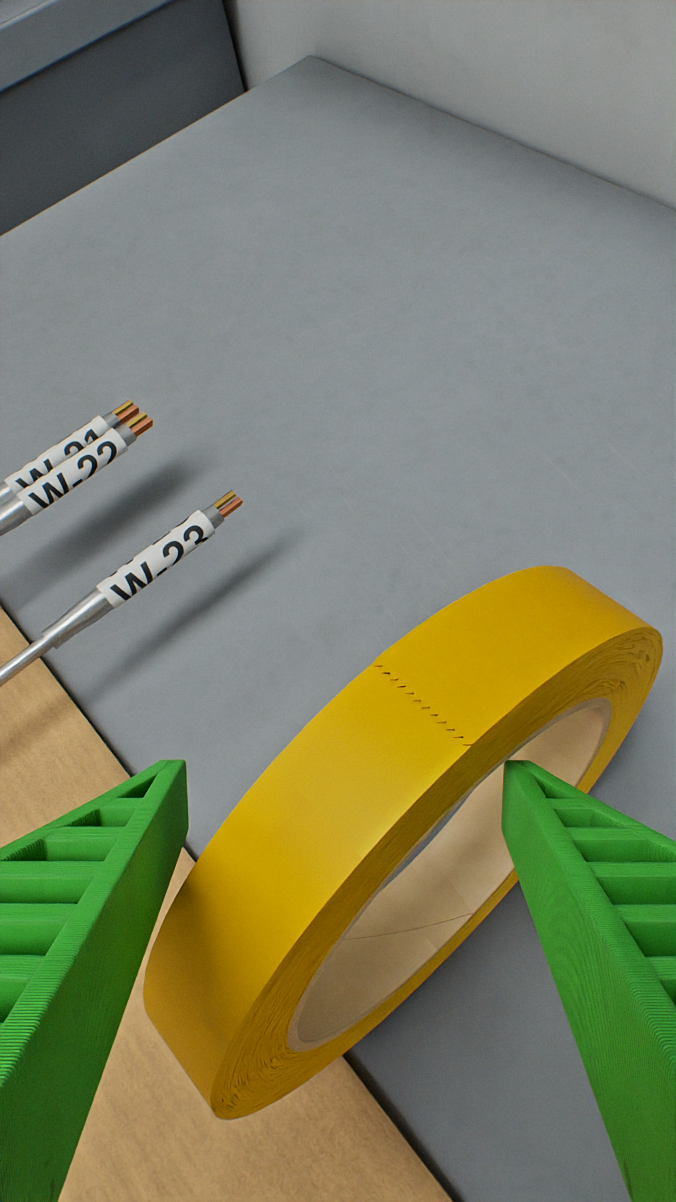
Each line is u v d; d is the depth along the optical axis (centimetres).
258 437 28.9
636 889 9.2
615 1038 7.5
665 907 8.5
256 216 36.0
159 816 11.0
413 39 37.3
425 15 35.9
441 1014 18.5
